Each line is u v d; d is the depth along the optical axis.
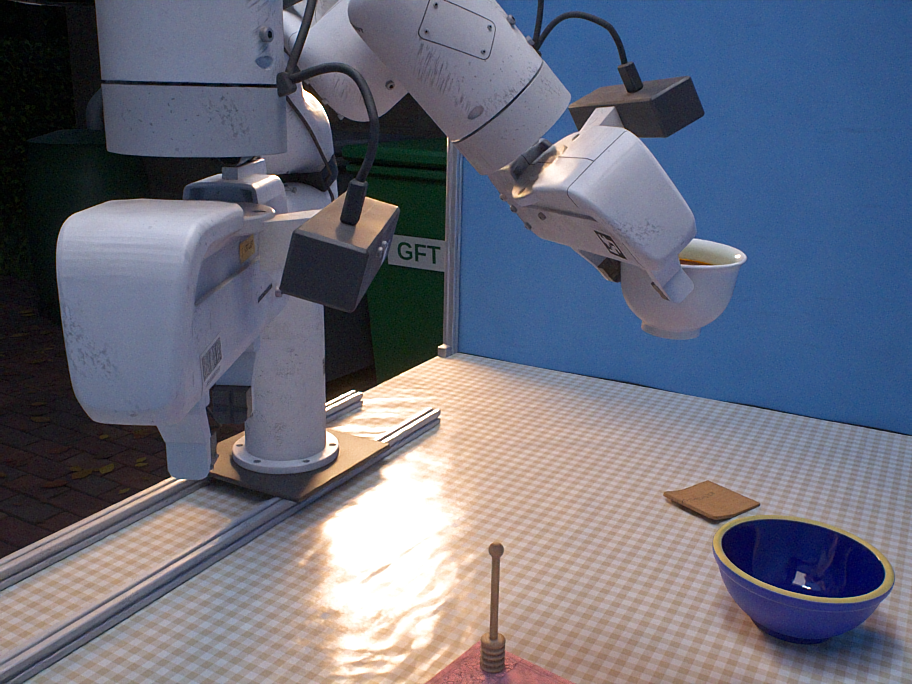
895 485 1.082
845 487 1.073
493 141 0.533
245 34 0.350
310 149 0.977
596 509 1.001
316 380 1.016
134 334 0.308
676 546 0.924
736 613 0.809
